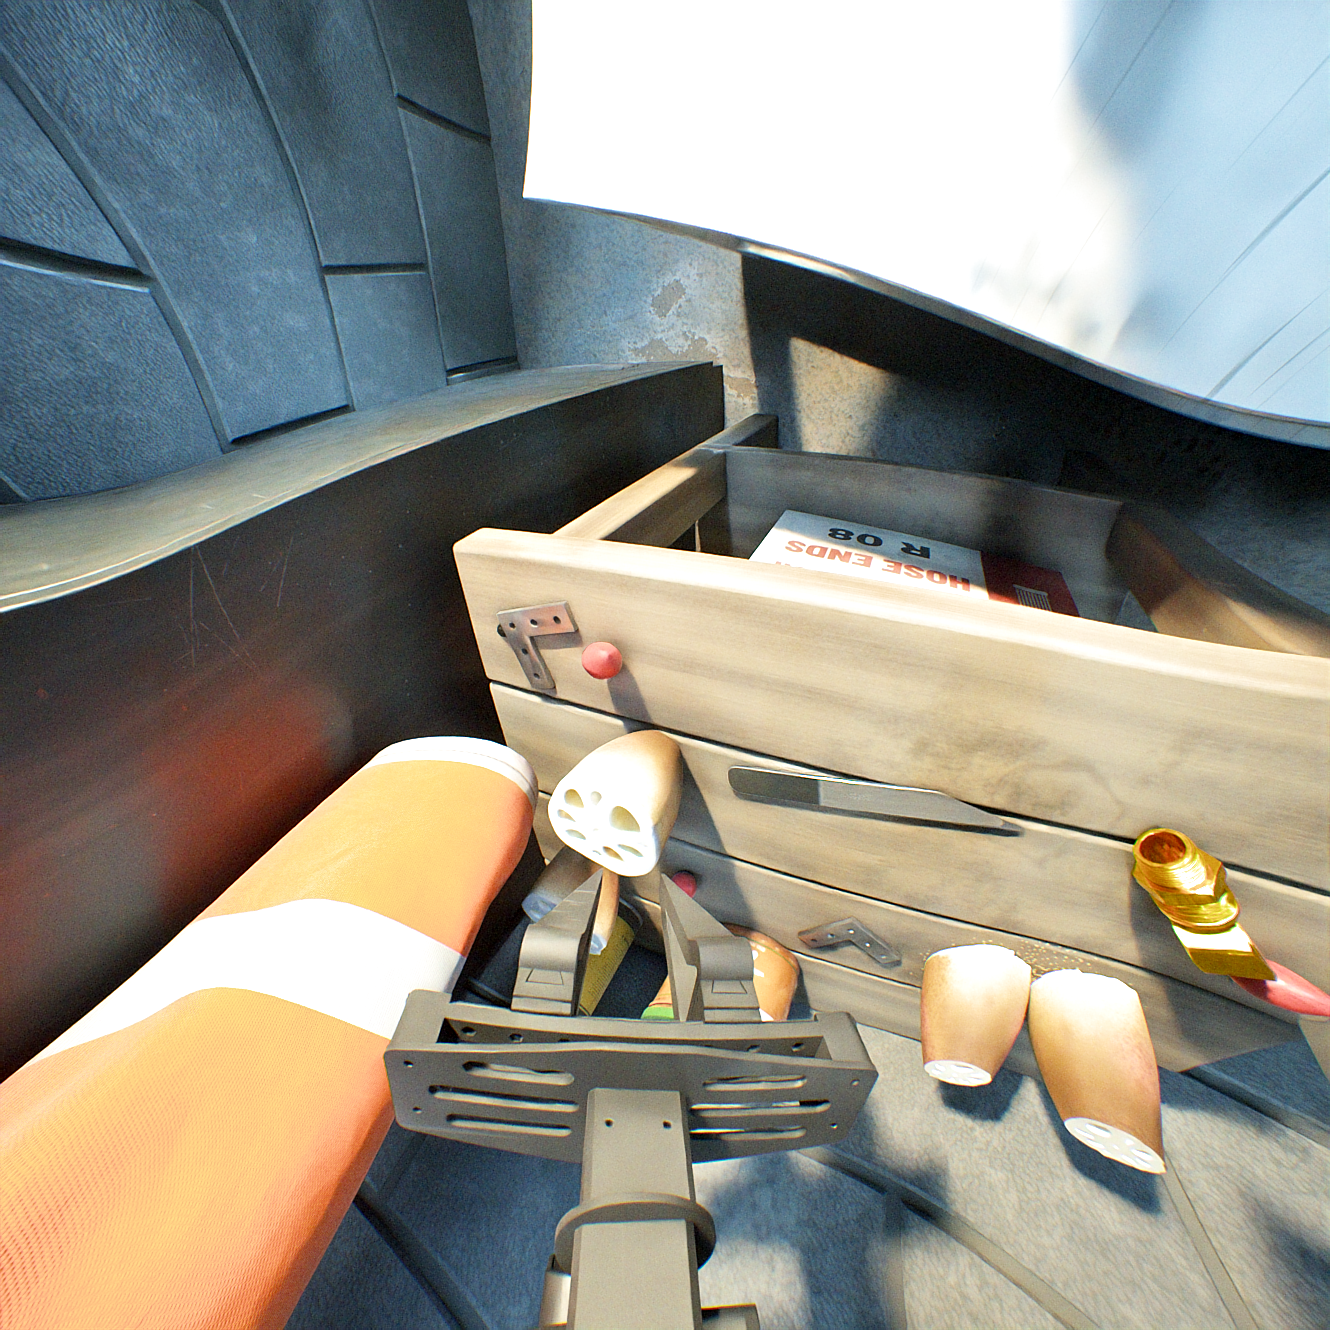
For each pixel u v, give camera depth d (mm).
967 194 229
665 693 329
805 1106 143
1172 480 618
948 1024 305
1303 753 183
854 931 374
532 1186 368
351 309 633
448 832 278
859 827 319
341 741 335
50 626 179
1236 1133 375
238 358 520
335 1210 160
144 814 220
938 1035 306
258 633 267
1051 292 236
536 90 281
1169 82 194
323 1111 163
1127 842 242
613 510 464
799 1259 327
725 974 171
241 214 487
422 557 373
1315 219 197
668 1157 114
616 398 563
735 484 655
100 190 412
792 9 221
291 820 304
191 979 192
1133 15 191
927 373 703
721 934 194
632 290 816
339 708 330
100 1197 142
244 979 179
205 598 235
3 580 198
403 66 602
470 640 439
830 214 261
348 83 551
